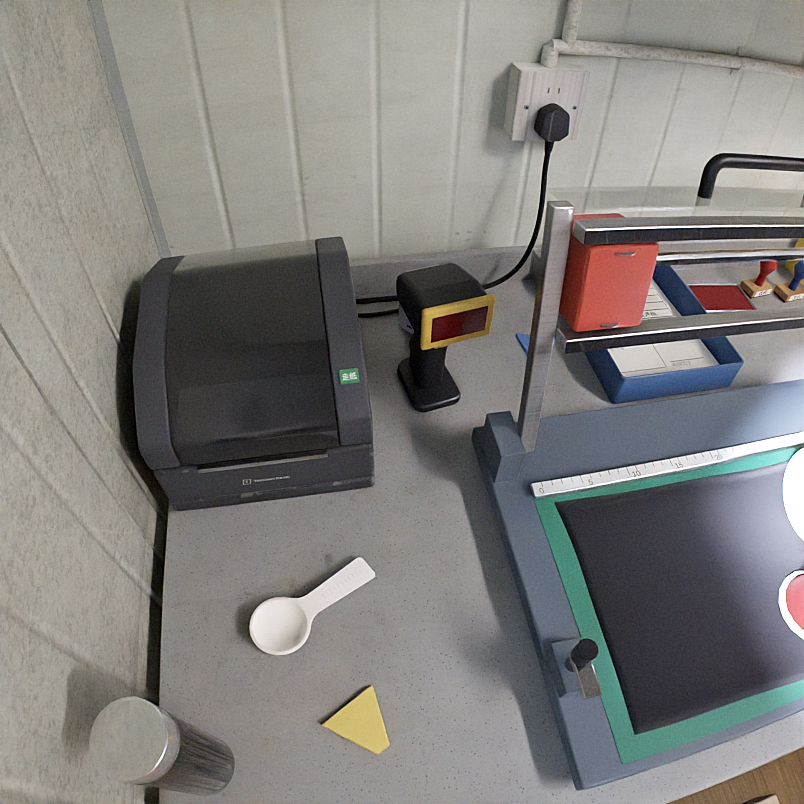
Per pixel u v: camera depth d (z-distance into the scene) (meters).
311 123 0.589
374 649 0.443
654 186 0.721
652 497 0.503
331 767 0.380
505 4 0.517
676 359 0.651
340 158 0.627
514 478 0.516
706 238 0.370
